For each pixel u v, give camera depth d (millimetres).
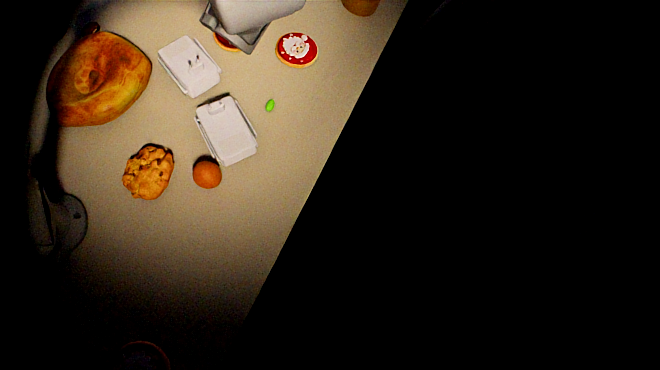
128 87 455
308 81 582
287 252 1194
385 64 1579
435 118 910
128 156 463
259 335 1084
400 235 1332
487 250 1423
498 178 1562
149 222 445
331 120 571
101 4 521
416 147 1086
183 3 565
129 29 522
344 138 1396
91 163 444
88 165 442
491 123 1530
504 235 1474
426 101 892
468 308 1316
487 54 714
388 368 1159
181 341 411
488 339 1297
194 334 418
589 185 1101
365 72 622
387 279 1263
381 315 1214
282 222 496
